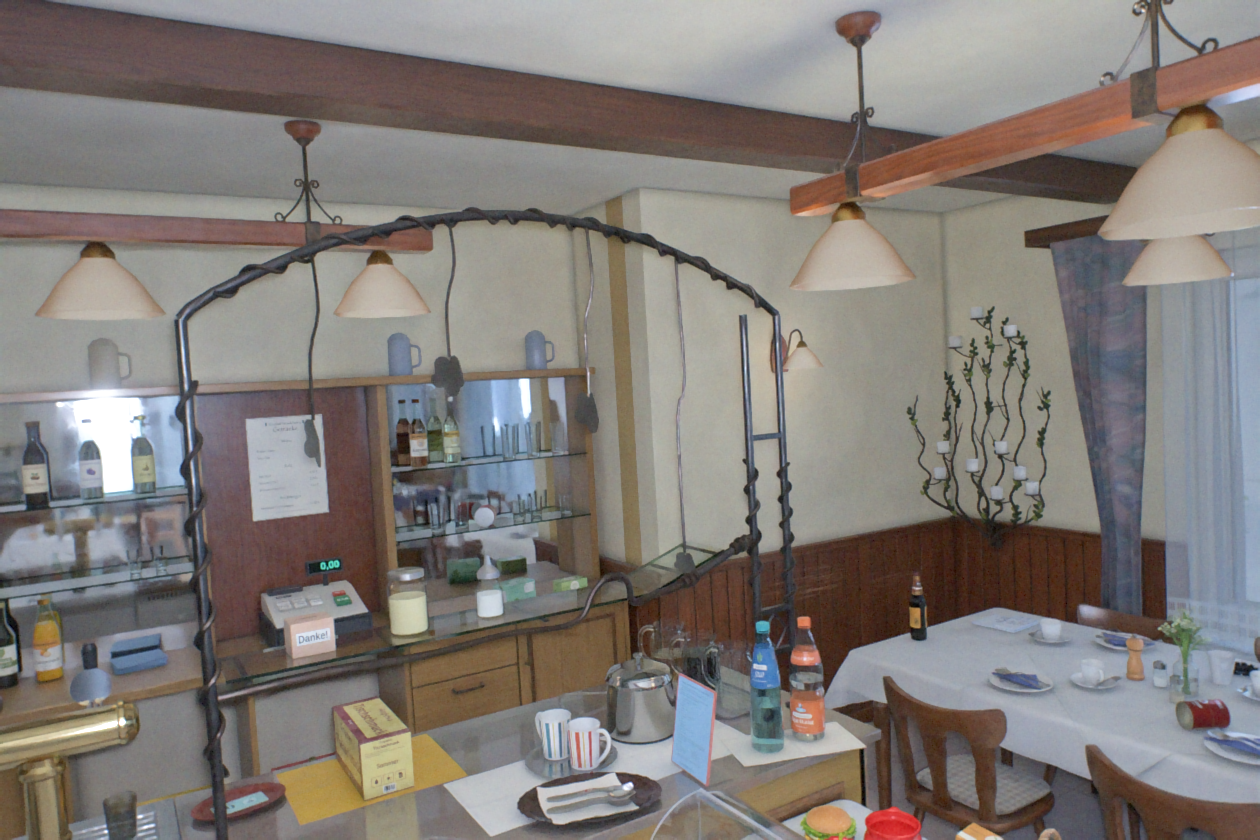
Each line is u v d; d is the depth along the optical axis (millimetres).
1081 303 3988
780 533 4228
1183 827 2040
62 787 1660
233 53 1942
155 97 1964
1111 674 2985
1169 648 3215
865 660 3316
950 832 3424
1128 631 3492
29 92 2260
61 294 2270
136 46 1842
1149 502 3976
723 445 4039
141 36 1847
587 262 4219
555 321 4296
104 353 3135
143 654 3283
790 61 2352
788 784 2159
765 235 4160
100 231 2350
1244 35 2336
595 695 2652
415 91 2162
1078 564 4272
